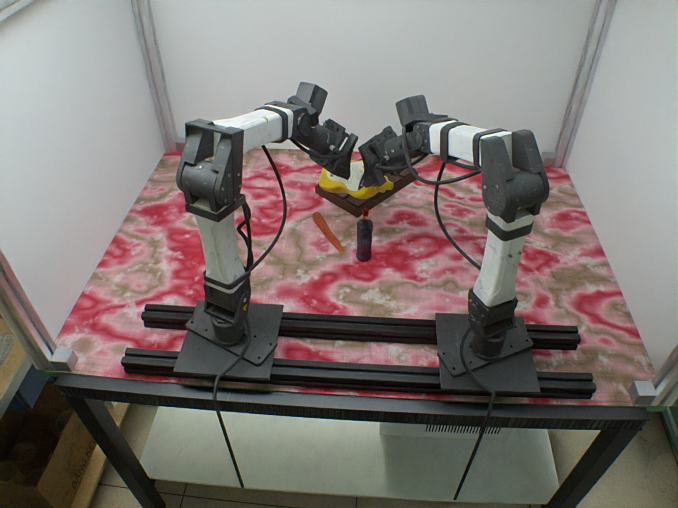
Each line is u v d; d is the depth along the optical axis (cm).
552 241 139.1
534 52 145.7
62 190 113.5
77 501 153.3
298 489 152.8
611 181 132.9
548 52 145.3
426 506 171.4
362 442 164.5
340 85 157.2
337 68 153.6
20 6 87.8
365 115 163.5
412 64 151.1
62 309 115.7
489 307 95.0
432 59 149.7
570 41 142.5
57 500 144.3
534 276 129.0
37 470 150.2
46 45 103.0
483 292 95.4
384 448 162.9
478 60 148.8
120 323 117.0
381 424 161.9
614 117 131.8
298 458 160.3
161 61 154.6
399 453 161.6
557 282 127.4
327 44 148.8
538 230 142.5
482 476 155.6
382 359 110.3
